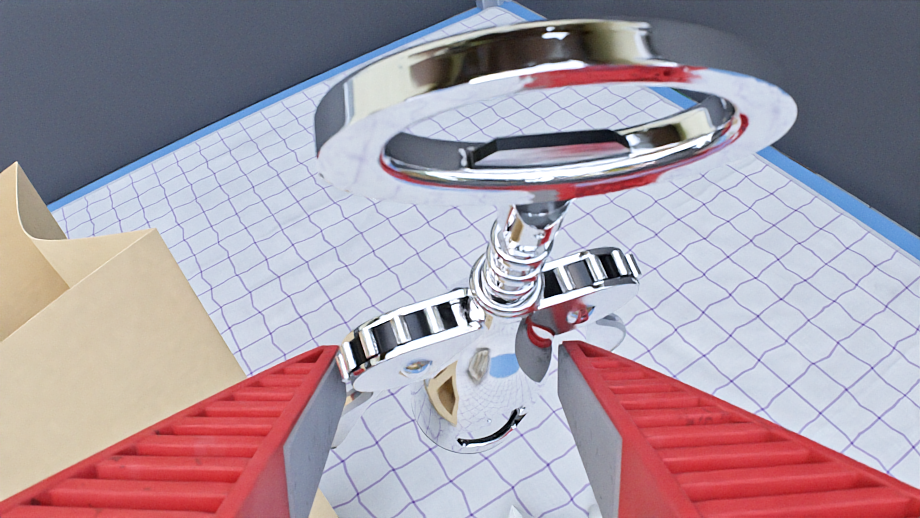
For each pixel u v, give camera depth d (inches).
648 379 5.38
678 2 22.69
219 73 27.20
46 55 23.13
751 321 17.52
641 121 24.00
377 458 16.44
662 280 18.92
